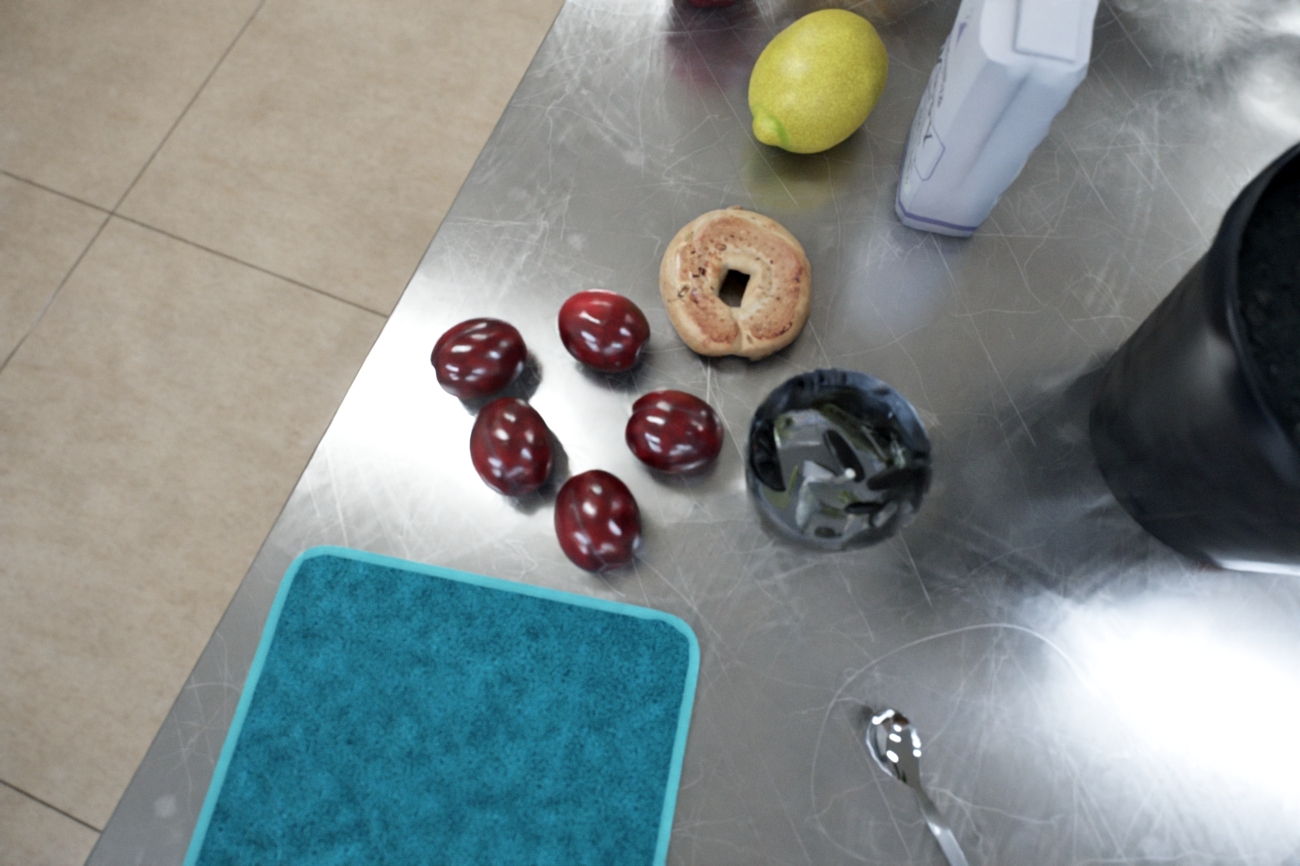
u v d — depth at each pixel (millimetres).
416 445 439
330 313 1404
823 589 408
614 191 490
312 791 378
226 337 1394
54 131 1549
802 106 440
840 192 486
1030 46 335
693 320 430
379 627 403
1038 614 402
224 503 1295
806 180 489
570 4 540
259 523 1283
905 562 412
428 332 461
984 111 366
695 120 506
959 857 360
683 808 376
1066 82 340
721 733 387
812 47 435
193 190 1496
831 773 380
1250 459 295
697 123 505
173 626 1232
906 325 456
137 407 1354
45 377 1377
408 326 463
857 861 367
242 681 400
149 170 1513
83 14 1645
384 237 1453
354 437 441
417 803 376
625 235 479
